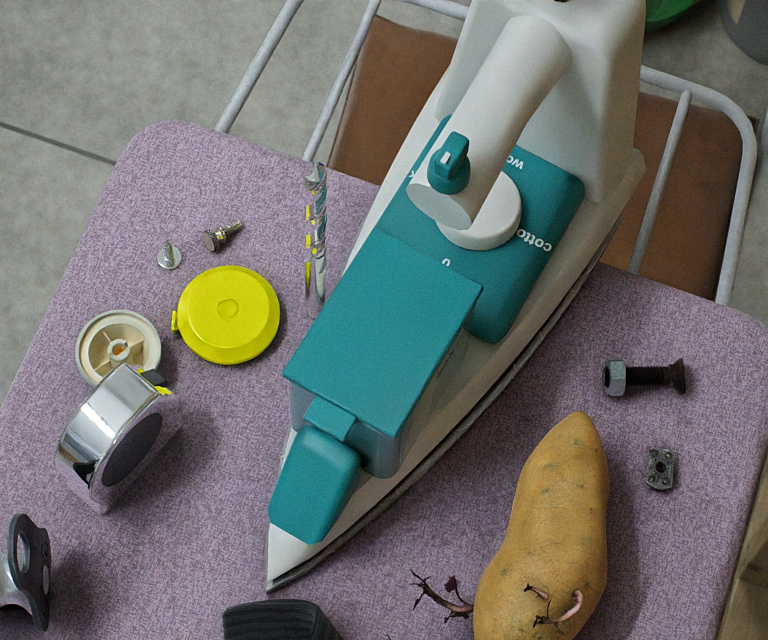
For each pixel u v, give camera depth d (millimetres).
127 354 792
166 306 824
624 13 734
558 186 808
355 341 721
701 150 1803
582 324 828
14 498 779
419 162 812
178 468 789
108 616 757
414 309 728
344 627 759
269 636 744
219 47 1938
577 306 832
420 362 718
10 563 685
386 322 725
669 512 788
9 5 1954
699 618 767
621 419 808
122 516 777
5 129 1882
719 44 1968
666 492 792
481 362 786
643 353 823
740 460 801
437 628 761
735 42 1964
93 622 755
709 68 1953
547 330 818
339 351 719
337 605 763
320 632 729
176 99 1906
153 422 757
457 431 794
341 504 739
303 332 821
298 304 827
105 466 738
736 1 1920
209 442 795
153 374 760
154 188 852
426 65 1831
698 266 1745
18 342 1771
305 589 766
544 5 731
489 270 787
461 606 746
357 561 773
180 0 1965
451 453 797
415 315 727
